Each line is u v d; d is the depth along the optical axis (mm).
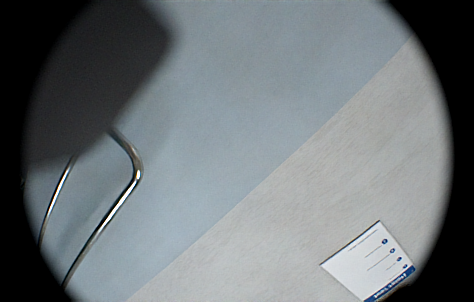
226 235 549
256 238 542
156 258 601
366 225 500
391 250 508
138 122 489
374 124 432
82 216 593
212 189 516
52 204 469
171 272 610
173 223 557
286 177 487
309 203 499
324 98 431
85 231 609
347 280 549
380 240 503
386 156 448
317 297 582
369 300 566
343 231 511
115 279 656
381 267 526
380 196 475
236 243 553
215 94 453
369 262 525
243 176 498
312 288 573
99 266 648
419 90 399
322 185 483
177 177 518
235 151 483
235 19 406
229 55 427
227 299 618
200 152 493
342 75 413
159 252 592
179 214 547
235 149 482
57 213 607
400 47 380
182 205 538
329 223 508
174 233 566
